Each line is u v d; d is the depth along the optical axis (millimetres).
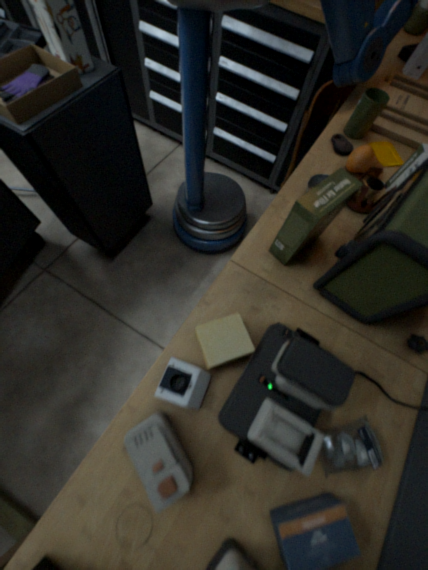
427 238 315
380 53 631
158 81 1615
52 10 707
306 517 320
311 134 1367
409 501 347
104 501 343
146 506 344
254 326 455
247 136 1586
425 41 749
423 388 434
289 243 451
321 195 384
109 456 363
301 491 364
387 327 474
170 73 1511
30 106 746
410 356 455
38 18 795
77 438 1185
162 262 1579
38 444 1165
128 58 1599
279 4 1020
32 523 1033
